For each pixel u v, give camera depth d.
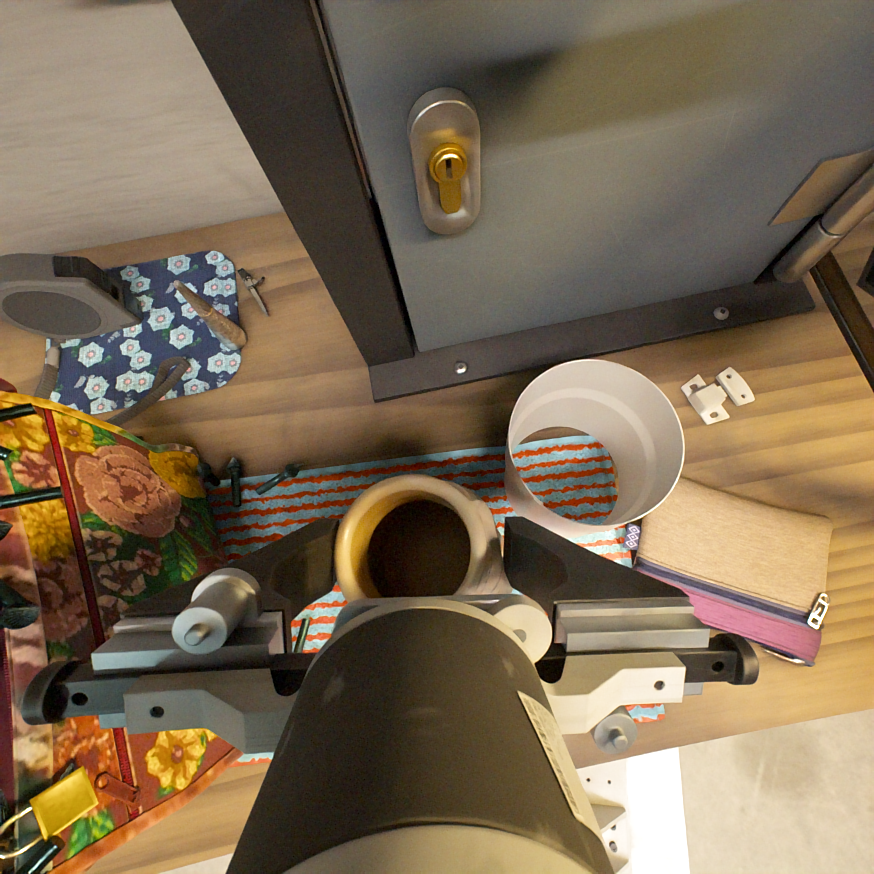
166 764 0.202
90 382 0.367
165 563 0.254
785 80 0.197
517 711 0.069
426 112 0.167
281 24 0.142
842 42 0.187
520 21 0.154
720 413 0.335
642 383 0.240
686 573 0.293
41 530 0.205
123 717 0.106
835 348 0.347
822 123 0.223
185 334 0.376
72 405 0.361
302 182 0.192
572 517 0.315
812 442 0.327
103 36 0.282
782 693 0.283
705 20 0.167
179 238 0.408
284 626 0.119
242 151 0.359
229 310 0.381
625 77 0.179
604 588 0.132
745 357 0.349
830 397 0.336
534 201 0.228
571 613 0.121
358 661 0.077
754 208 0.270
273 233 0.405
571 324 0.357
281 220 0.408
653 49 0.172
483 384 0.353
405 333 0.319
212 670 0.105
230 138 0.348
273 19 0.140
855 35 0.186
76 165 0.347
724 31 0.172
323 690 0.074
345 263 0.242
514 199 0.224
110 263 0.403
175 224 0.409
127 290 0.391
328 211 0.208
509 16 0.152
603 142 0.204
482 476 0.327
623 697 0.109
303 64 0.152
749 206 0.268
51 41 0.280
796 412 0.334
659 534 0.300
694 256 0.303
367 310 0.285
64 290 0.328
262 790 0.064
